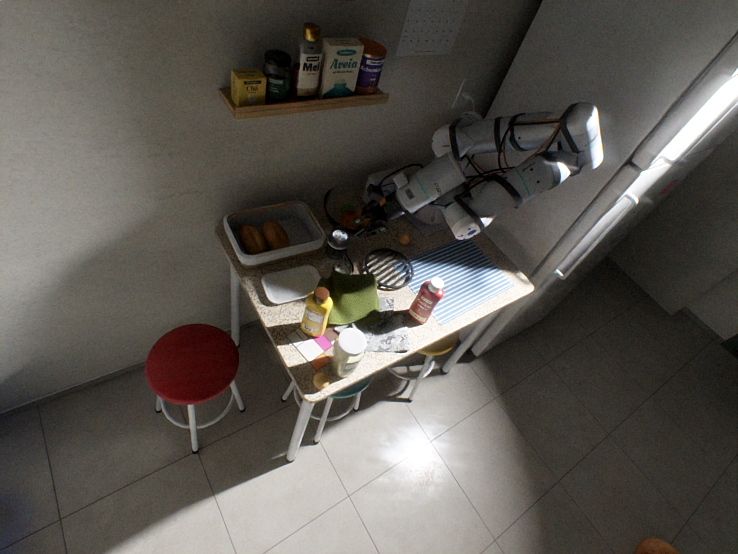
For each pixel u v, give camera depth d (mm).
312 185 1563
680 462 2180
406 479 1794
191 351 1439
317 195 1621
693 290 2738
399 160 1739
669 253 2796
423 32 1307
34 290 1245
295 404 1883
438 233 1679
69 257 1224
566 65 1392
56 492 1486
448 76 1525
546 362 2381
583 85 1366
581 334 2584
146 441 1648
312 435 1815
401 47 1303
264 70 1122
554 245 1629
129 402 1722
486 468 1909
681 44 1136
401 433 1916
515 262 1805
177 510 1533
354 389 1507
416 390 1958
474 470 1889
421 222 1681
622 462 2097
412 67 1399
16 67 841
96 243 1238
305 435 1808
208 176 1278
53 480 1506
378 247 1547
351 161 1582
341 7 1108
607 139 1354
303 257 1431
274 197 1501
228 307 1855
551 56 1424
